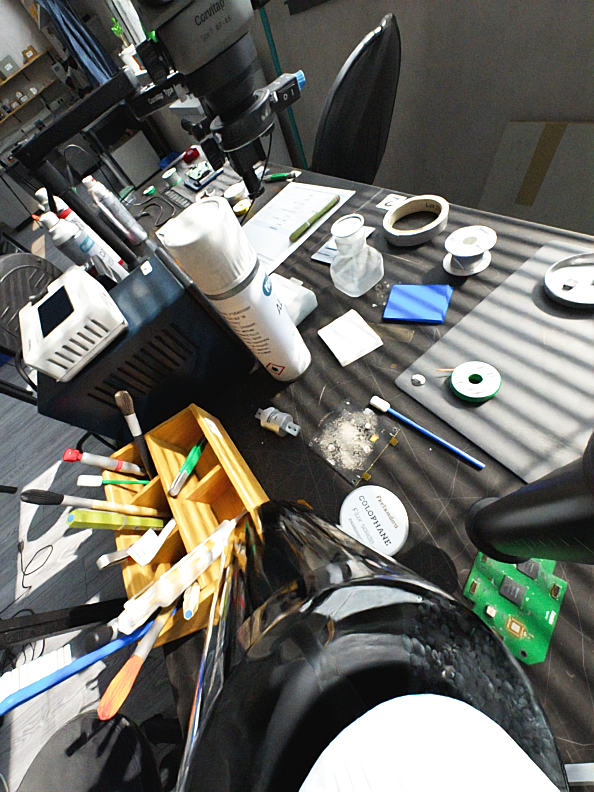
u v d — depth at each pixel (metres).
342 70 0.586
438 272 0.379
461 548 0.234
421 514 0.255
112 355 0.293
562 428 0.245
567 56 0.593
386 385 0.329
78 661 0.166
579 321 0.282
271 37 1.086
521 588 0.208
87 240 0.560
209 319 0.332
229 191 0.724
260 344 0.311
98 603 0.997
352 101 0.636
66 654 0.165
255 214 0.658
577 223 0.712
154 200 0.998
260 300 0.268
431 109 0.868
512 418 0.263
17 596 1.312
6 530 1.560
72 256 0.558
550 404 0.257
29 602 1.270
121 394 0.308
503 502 0.137
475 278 0.353
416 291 0.370
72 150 5.487
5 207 5.462
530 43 0.621
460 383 0.285
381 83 0.691
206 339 0.346
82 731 0.495
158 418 0.378
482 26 0.662
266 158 0.486
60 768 0.476
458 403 0.287
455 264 0.363
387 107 0.791
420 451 0.281
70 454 0.284
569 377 0.262
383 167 1.157
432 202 0.427
